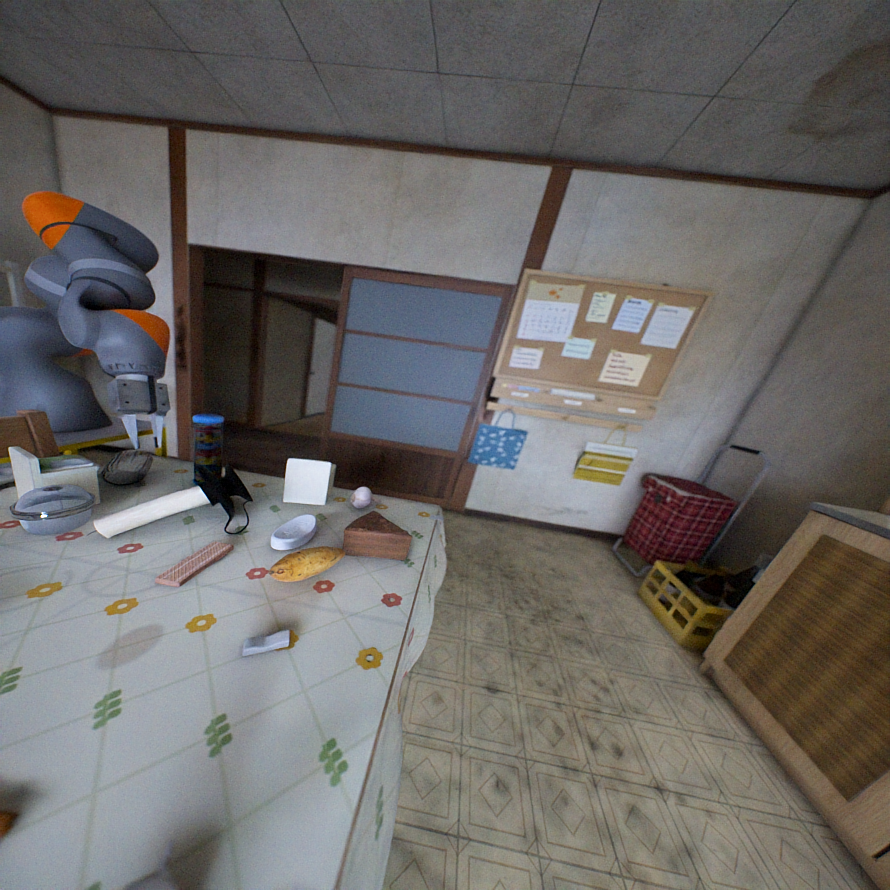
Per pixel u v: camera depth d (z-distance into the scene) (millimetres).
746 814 675
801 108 993
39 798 198
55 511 422
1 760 212
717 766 759
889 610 647
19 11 1056
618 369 1590
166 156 1536
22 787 202
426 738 727
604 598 1334
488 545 1626
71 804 198
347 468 1985
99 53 1174
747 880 578
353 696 286
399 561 497
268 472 2159
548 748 744
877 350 1132
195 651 306
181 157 1529
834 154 1140
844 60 849
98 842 185
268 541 498
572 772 703
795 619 798
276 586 406
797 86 931
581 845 591
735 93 977
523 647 1021
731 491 1544
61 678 266
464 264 1536
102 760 220
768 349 1503
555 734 776
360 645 339
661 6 792
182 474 694
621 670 989
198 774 220
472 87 1088
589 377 1619
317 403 4514
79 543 431
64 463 510
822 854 629
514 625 1109
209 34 1038
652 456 1721
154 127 1504
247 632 334
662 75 956
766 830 653
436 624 1063
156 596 363
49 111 1515
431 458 1900
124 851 183
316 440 3162
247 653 307
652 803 670
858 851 628
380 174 1460
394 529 492
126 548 435
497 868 548
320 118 1332
